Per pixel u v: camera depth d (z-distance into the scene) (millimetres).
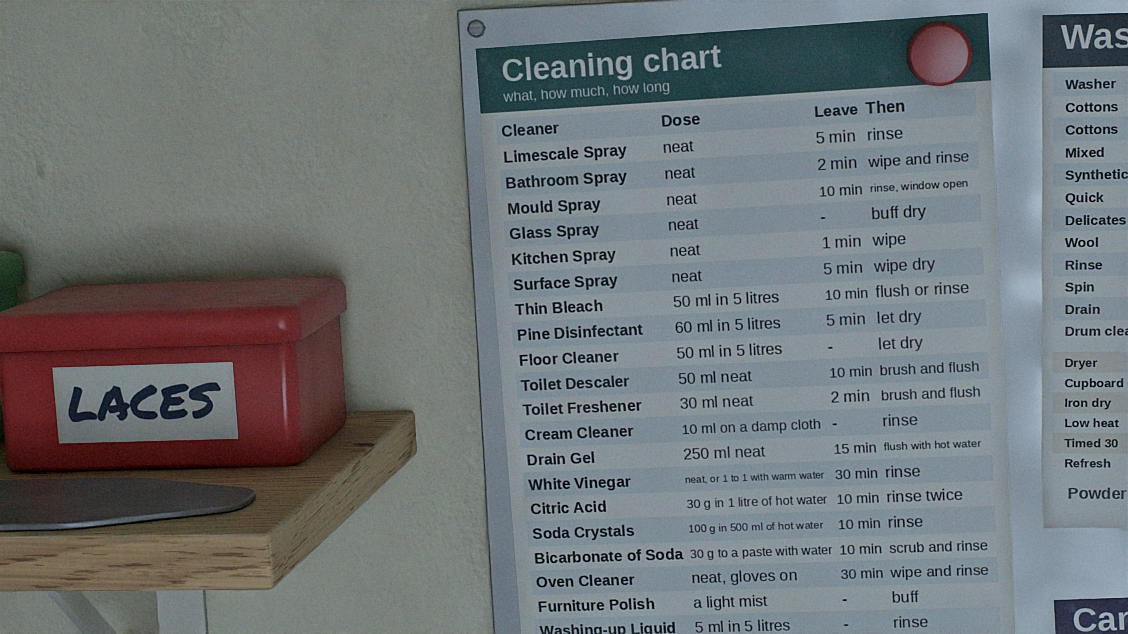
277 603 1001
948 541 939
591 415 956
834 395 938
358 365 978
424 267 966
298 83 963
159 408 871
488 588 984
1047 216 912
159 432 873
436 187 960
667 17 926
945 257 922
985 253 919
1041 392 924
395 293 970
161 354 868
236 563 766
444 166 958
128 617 1014
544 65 936
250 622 1005
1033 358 923
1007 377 926
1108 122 903
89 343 868
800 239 930
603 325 949
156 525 784
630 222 941
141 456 876
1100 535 929
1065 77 903
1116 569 930
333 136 964
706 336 943
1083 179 908
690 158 932
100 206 986
